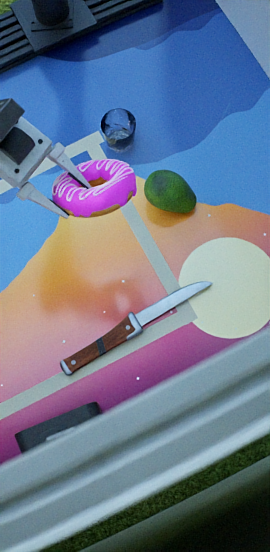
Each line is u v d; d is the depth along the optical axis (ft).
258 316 3.851
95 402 3.532
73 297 3.875
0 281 3.896
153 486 1.147
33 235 3.954
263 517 2.706
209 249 3.934
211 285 3.889
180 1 4.306
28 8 4.165
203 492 5.645
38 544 1.125
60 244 3.942
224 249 3.934
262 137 4.087
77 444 1.163
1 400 3.750
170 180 3.753
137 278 3.898
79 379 3.776
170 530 3.981
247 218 3.975
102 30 4.255
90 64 4.198
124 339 3.778
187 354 3.806
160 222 3.969
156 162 4.050
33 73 4.187
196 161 4.051
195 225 3.965
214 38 4.241
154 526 4.753
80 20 4.139
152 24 4.264
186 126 4.101
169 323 3.842
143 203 3.994
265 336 1.203
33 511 1.137
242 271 3.907
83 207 2.753
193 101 4.139
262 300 3.870
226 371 1.190
